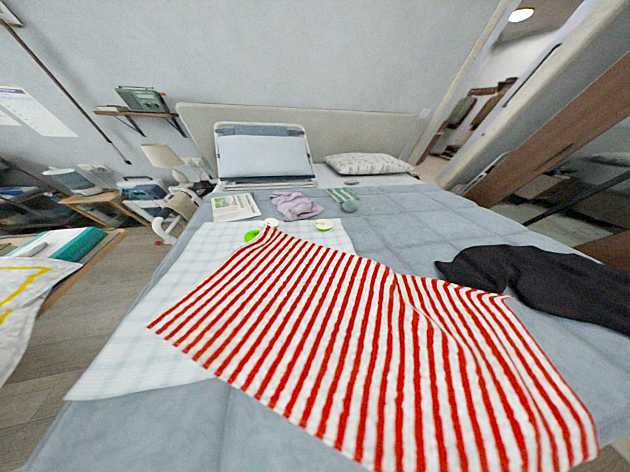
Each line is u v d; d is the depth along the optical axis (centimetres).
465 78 249.6
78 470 20.2
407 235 61.9
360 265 47.4
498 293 39.5
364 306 37.7
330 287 41.4
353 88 116.3
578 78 138.7
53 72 86.7
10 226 131.7
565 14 251.1
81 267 38.3
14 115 97.6
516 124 167.0
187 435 22.7
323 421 23.9
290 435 23.0
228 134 93.4
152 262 126.8
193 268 45.0
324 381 27.3
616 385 28.7
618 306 38.0
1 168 112.4
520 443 22.8
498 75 348.5
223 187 86.1
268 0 79.8
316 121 117.2
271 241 52.7
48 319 91.5
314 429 23.3
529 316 38.3
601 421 25.8
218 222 62.0
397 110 134.5
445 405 25.9
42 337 84.6
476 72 377.0
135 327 32.5
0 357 25.6
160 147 102.6
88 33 78.7
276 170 84.1
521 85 182.2
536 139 147.8
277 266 46.4
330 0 83.1
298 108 109.7
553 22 271.1
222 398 26.0
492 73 356.9
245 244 46.3
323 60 101.3
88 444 21.7
